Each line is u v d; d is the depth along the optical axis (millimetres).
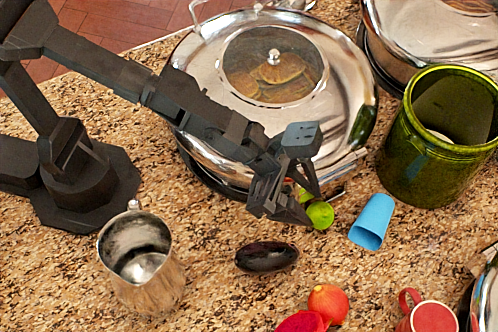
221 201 1055
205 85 949
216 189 1062
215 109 721
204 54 980
